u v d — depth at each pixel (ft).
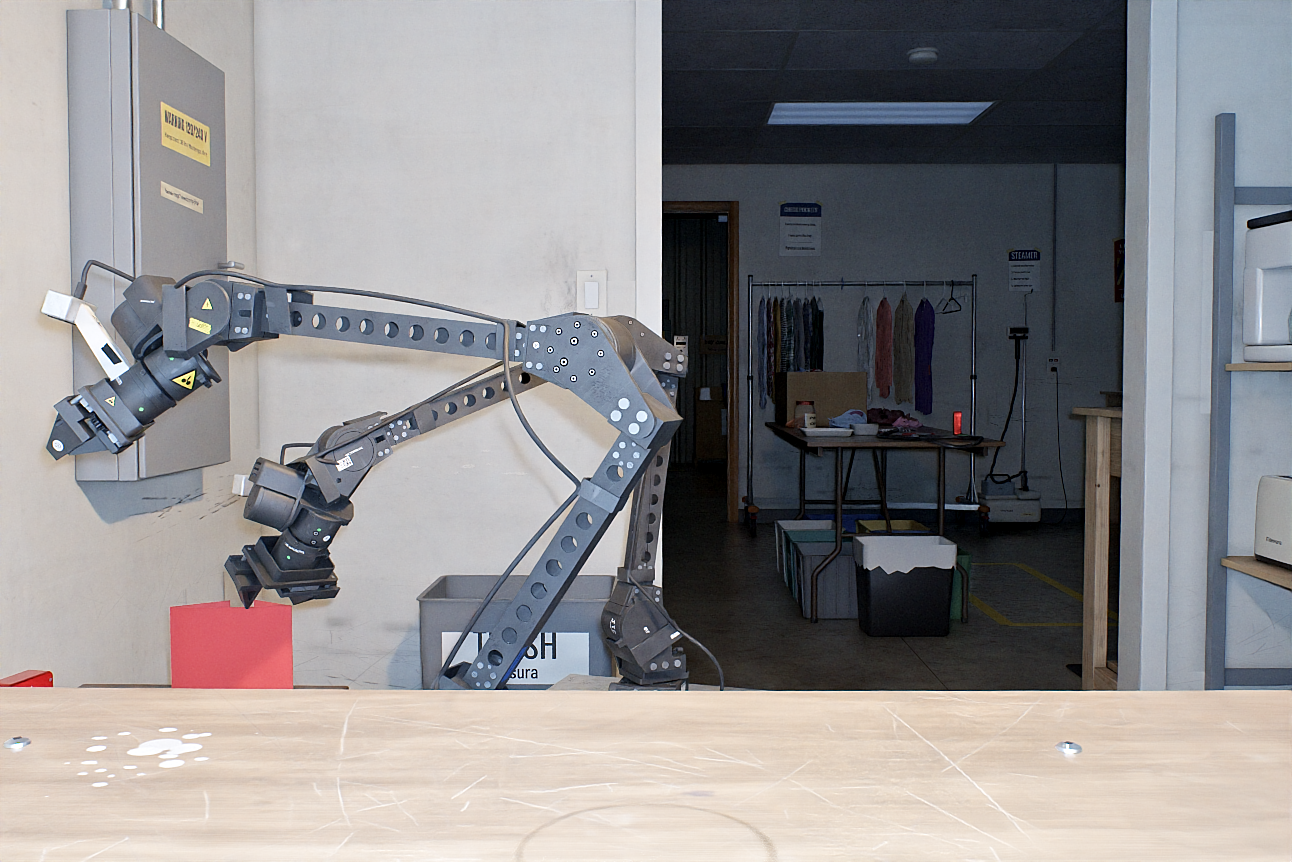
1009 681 12.399
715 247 43.015
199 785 1.061
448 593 8.552
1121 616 8.955
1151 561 8.544
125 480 5.917
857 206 25.399
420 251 8.573
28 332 5.483
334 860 0.897
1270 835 0.938
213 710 1.300
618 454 3.417
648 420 3.302
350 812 0.996
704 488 33.614
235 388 8.165
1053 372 25.453
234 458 8.145
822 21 15.128
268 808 1.005
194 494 7.445
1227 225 8.350
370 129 8.539
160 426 6.108
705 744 1.180
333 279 8.592
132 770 1.100
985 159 24.857
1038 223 25.354
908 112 20.471
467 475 8.641
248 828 0.960
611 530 8.643
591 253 8.554
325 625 8.708
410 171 8.548
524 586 3.530
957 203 25.362
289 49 8.523
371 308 8.598
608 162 8.523
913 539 15.203
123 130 5.837
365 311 3.652
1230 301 8.373
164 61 6.146
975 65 17.282
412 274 8.582
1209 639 8.520
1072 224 25.343
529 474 8.634
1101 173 25.284
